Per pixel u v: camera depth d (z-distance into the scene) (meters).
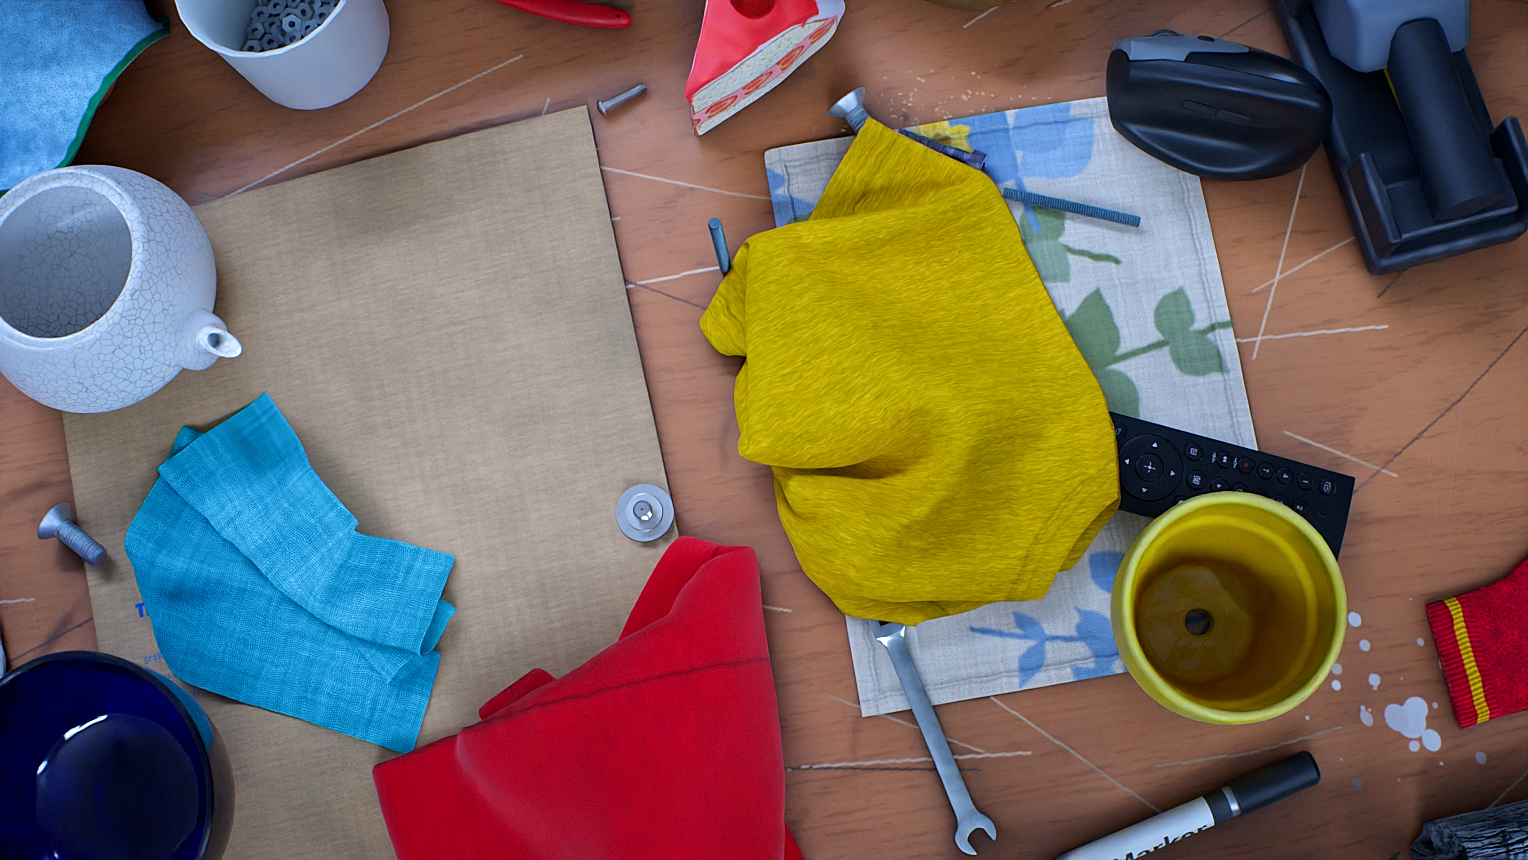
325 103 0.868
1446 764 0.813
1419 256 0.818
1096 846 0.804
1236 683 0.788
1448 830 0.780
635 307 0.855
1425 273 0.839
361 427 0.850
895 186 0.849
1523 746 0.812
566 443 0.844
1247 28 0.857
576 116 0.862
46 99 0.830
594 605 0.835
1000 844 0.819
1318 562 0.736
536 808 0.798
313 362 0.855
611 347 0.848
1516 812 0.779
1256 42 0.856
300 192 0.865
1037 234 0.848
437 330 0.854
